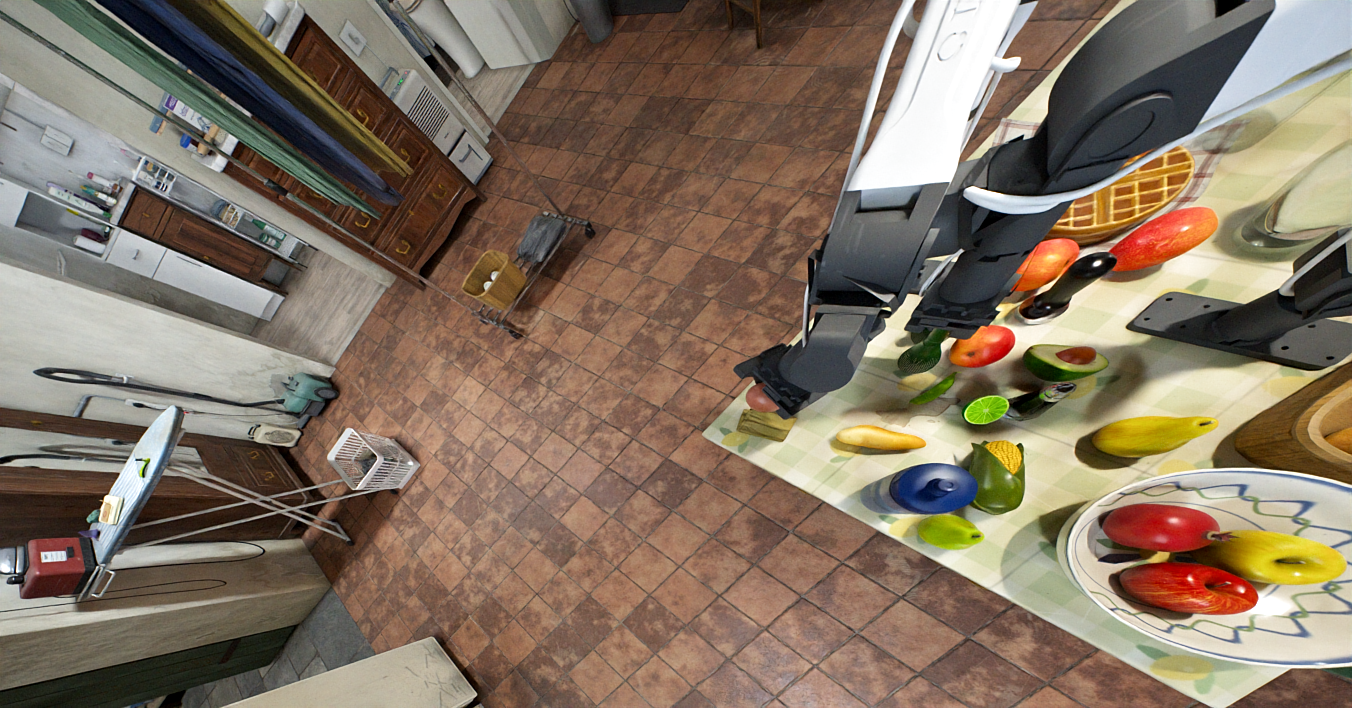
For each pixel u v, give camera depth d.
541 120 2.109
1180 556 0.375
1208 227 0.359
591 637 1.513
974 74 0.172
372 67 1.794
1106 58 0.171
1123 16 0.168
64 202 2.250
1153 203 0.397
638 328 1.635
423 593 1.951
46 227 2.338
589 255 1.814
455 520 1.931
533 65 2.211
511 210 2.103
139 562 1.824
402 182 1.903
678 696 1.336
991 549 0.442
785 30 1.548
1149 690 0.887
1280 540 0.309
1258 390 0.375
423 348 2.257
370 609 2.109
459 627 1.818
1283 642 0.313
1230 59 0.153
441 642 1.848
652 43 1.844
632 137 1.810
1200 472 0.327
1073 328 0.440
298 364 2.479
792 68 1.510
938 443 0.478
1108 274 0.434
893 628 1.107
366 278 2.650
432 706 1.495
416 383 2.235
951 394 0.480
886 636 1.112
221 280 2.831
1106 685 0.916
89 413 2.008
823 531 1.221
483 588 1.786
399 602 2.017
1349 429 0.333
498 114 2.284
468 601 1.814
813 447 0.539
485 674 1.707
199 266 2.709
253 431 2.524
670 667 1.366
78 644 1.541
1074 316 0.441
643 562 1.466
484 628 1.749
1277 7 0.139
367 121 1.658
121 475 1.474
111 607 1.595
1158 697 0.879
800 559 1.237
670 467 1.477
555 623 1.592
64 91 1.371
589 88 1.985
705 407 1.453
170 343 2.018
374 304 2.556
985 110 1.204
